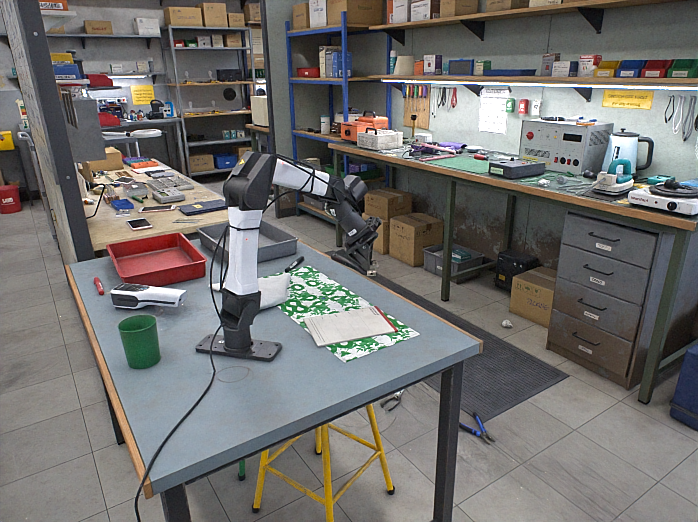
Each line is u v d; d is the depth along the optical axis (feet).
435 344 3.987
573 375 7.837
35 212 17.352
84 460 6.299
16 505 5.664
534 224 10.494
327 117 14.103
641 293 6.898
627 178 7.233
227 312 3.931
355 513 5.489
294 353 3.895
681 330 7.910
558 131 8.702
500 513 5.459
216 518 5.457
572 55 9.016
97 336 4.193
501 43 10.208
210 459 2.883
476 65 10.283
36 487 5.904
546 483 5.838
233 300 3.775
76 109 6.647
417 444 6.470
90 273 5.491
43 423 6.972
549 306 9.079
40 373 8.124
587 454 6.258
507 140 10.604
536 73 9.694
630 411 7.011
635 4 7.777
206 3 19.164
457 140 11.799
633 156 8.059
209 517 5.471
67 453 6.419
